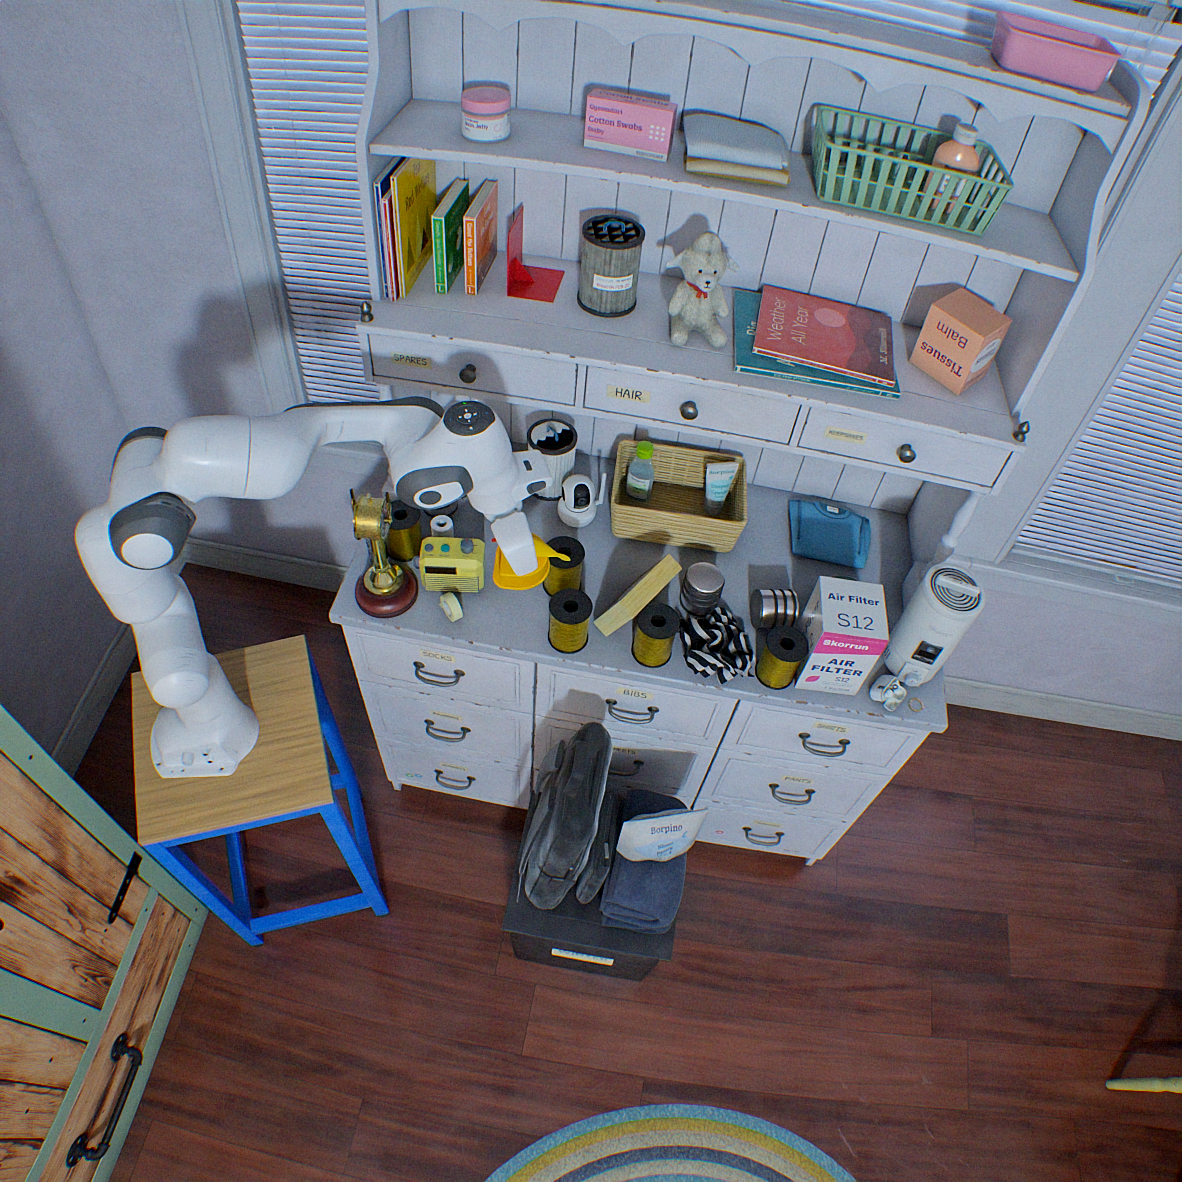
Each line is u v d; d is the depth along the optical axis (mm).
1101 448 1805
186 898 1923
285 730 1571
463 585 1636
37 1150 1371
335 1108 1799
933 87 1170
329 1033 1910
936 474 1432
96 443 2152
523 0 1067
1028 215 1268
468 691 1778
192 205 1681
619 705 1719
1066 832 2403
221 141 1532
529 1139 1801
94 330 2009
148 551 991
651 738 1806
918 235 1174
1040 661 2445
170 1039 1845
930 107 1196
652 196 1417
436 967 2047
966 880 2293
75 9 1356
